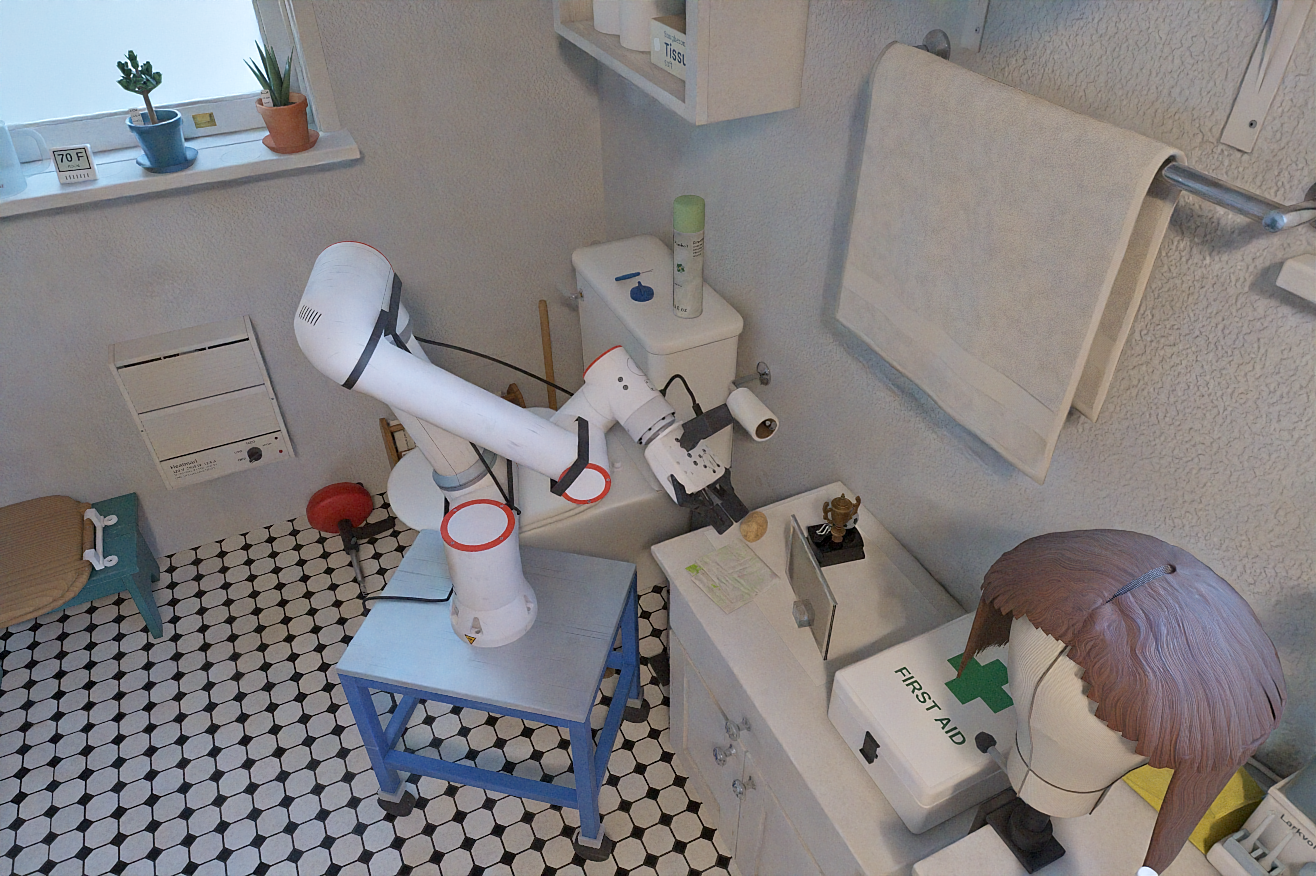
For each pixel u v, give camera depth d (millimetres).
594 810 1548
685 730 1629
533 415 1292
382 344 1176
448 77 1927
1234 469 872
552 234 2251
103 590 1957
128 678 1990
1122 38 855
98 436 2035
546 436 1284
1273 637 884
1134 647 607
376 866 1656
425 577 1596
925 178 1027
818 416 1579
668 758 1827
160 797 1766
